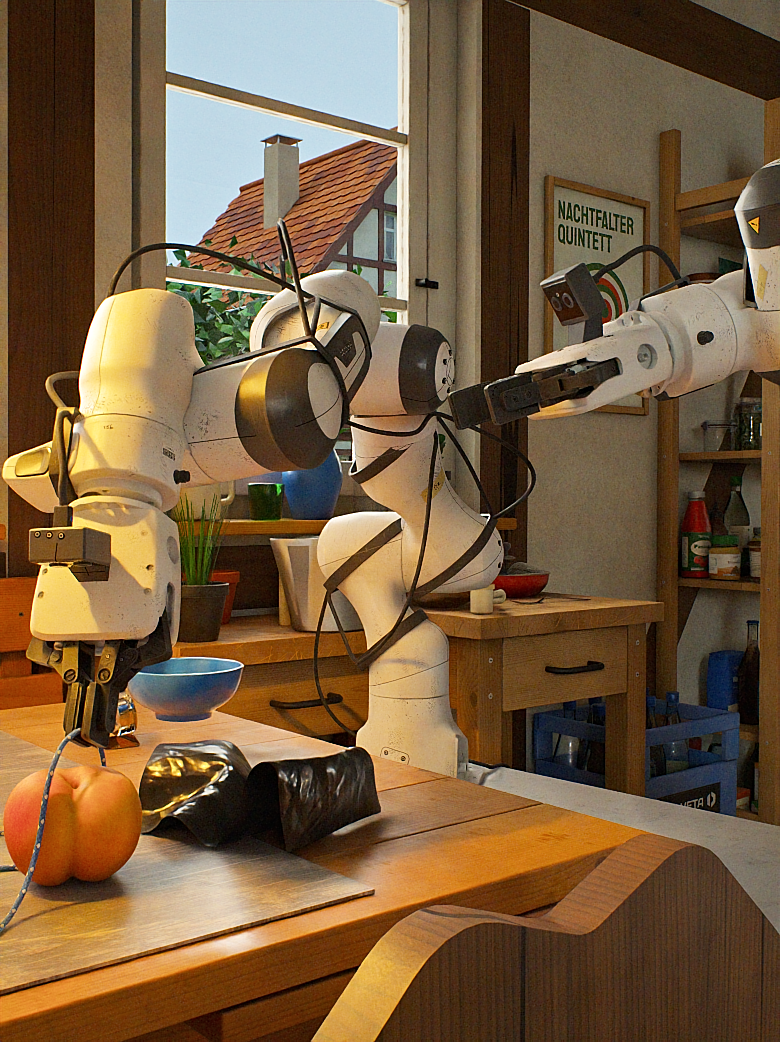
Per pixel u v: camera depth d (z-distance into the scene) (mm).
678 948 454
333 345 1019
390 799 1021
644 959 438
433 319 2470
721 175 3021
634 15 2785
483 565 1524
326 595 1604
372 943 737
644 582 2845
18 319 1835
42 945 678
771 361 955
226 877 801
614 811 1506
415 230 2434
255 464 949
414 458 1454
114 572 836
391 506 1489
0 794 1021
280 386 916
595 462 2722
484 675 1927
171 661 1177
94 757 1181
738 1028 486
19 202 1833
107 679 818
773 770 2622
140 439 864
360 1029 348
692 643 2973
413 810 986
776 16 3171
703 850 465
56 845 754
